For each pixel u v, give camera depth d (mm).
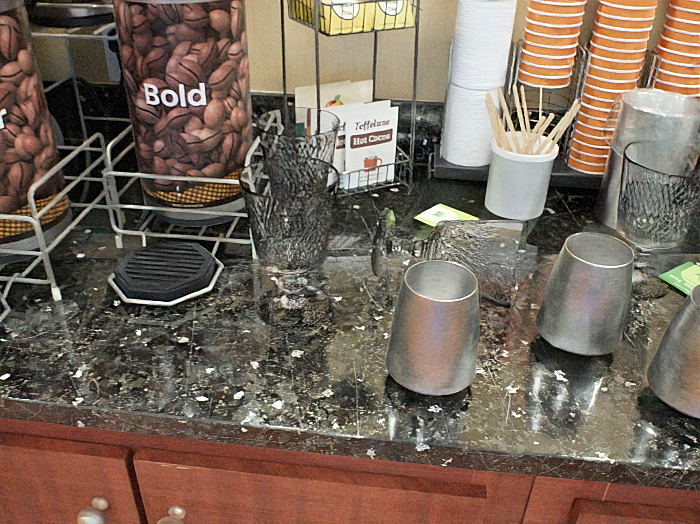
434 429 597
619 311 643
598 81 943
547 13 895
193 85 735
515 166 903
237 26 742
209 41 718
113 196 887
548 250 875
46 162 741
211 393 631
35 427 678
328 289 786
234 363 669
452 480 645
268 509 674
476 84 954
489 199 962
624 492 626
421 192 1018
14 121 686
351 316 741
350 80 1011
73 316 730
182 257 790
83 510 678
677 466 565
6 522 749
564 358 686
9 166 700
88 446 673
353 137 948
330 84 997
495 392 640
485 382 652
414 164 1110
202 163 788
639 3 872
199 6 694
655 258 864
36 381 639
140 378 647
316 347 694
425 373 600
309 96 963
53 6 816
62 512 723
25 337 697
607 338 656
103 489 690
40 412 623
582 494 634
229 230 838
